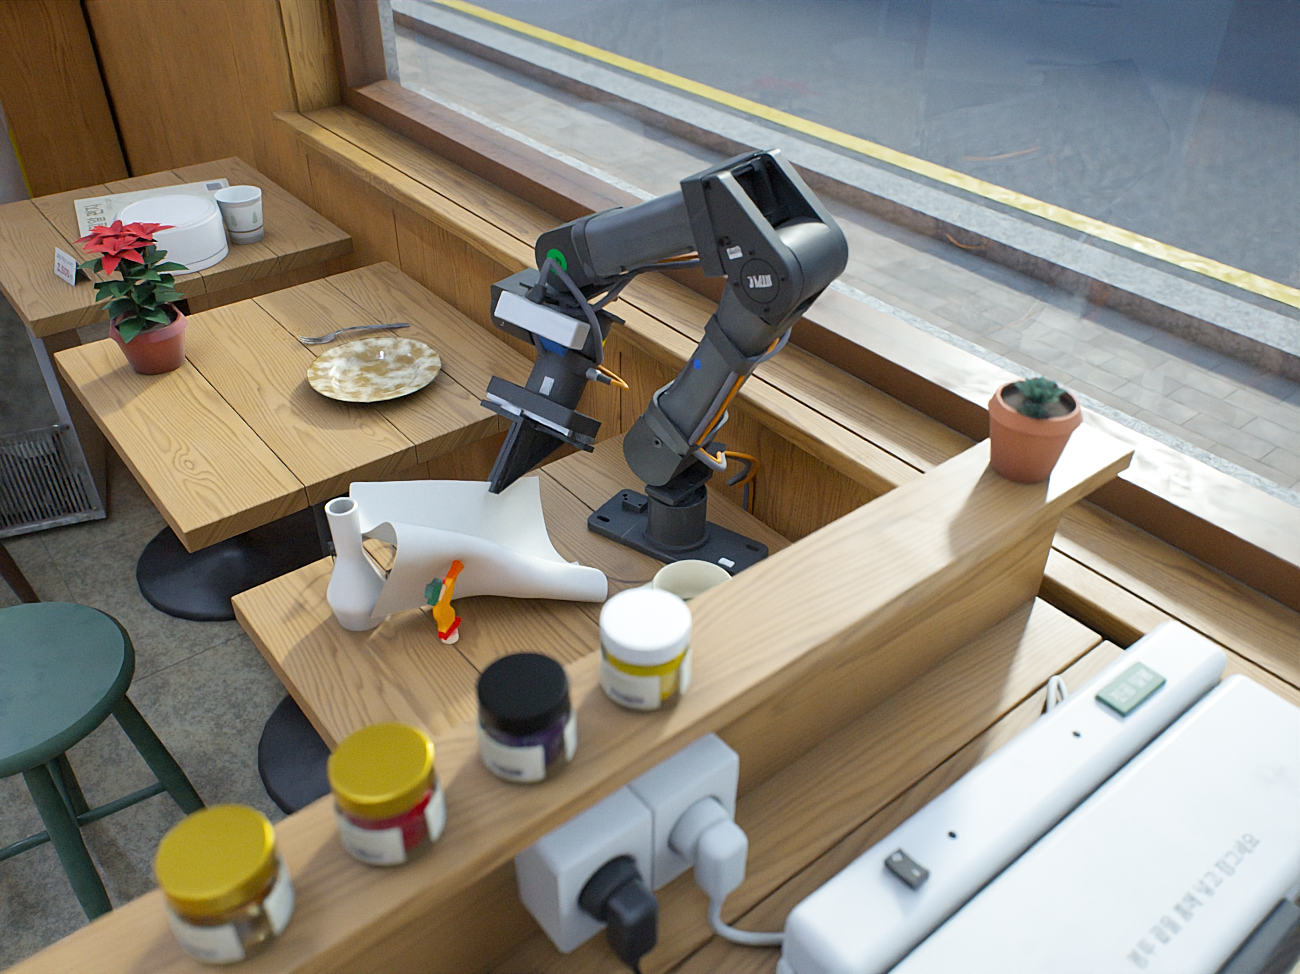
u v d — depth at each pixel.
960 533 0.693
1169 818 0.631
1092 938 0.569
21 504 2.258
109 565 2.219
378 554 1.123
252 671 1.980
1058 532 0.952
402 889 0.481
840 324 1.184
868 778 0.744
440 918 0.570
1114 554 0.928
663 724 0.561
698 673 0.590
